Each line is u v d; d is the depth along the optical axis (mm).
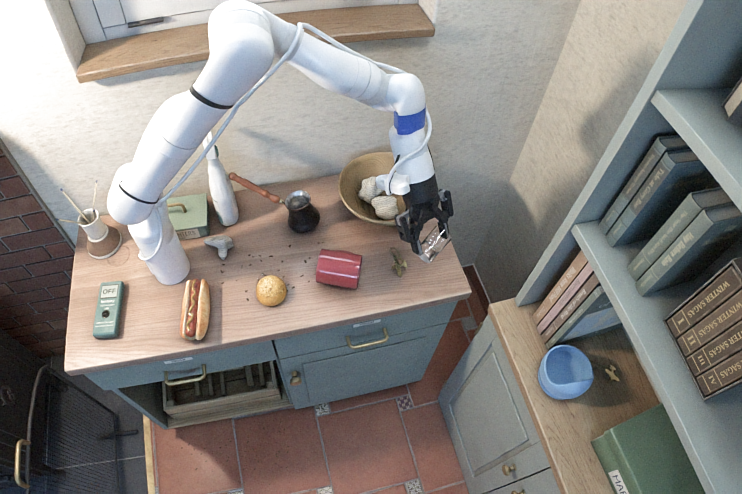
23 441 943
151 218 919
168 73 923
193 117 663
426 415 1702
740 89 535
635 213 728
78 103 904
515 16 1032
